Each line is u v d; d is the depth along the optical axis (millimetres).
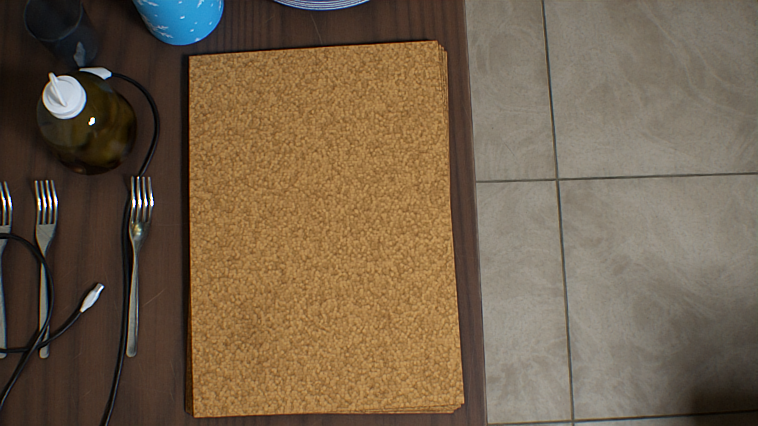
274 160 1142
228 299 1104
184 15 1127
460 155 1156
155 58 1193
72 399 1095
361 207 1127
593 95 2019
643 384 1875
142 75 1188
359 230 1120
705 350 1888
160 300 1121
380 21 1199
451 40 1191
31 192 1155
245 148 1146
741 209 1954
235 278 1110
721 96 2013
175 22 1136
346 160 1141
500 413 1868
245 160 1143
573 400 1871
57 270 1132
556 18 2061
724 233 1943
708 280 1921
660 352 1889
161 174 1157
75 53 1198
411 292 1102
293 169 1139
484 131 2004
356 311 1098
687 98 2014
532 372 1885
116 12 1210
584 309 1913
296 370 1084
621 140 1994
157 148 1165
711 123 2000
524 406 1870
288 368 1084
